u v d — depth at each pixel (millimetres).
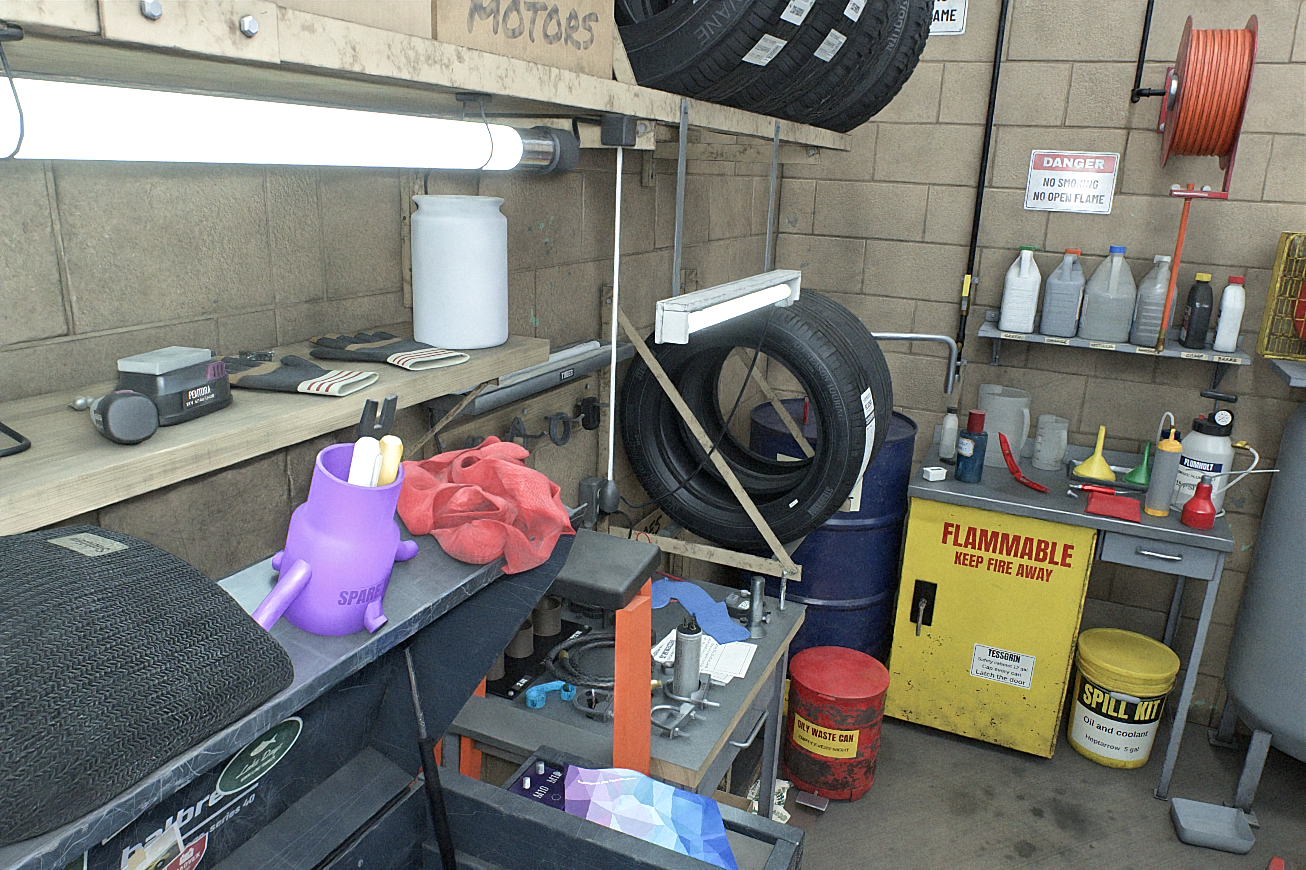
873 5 1732
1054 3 2885
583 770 1297
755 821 1216
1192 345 2825
